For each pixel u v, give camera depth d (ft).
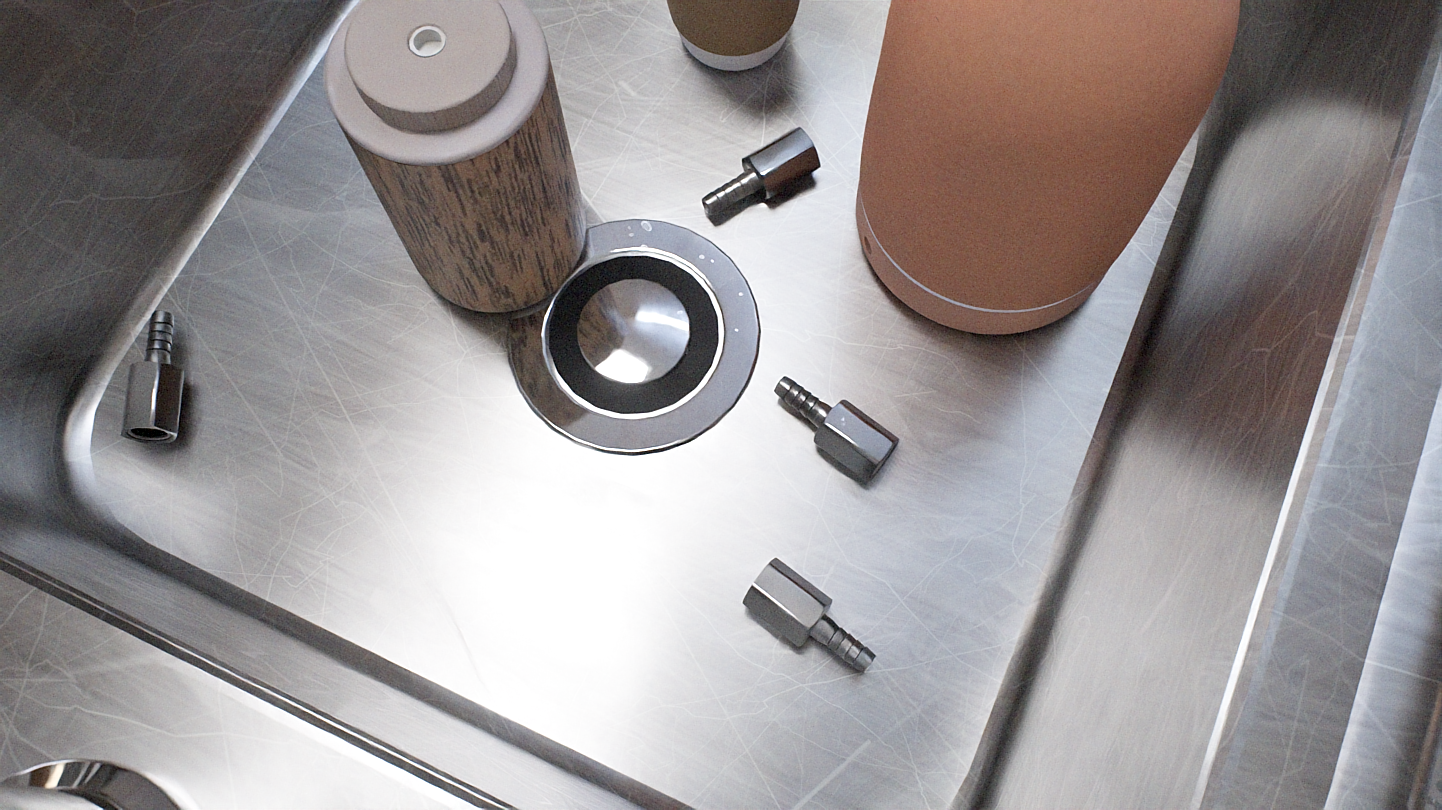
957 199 1.219
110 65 1.333
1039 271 1.301
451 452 1.445
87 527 1.398
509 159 1.206
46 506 1.348
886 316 1.502
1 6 1.183
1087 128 1.075
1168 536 1.070
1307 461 0.854
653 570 1.397
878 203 1.363
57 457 1.427
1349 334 0.884
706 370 1.477
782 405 1.464
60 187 1.330
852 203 1.554
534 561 1.401
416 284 1.518
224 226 1.546
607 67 1.623
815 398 1.425
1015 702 1.333
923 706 1.346
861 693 1.351
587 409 1.460
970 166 1.161
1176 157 1.193
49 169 1.307
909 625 1.376
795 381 1.436
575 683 1.355
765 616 1.344
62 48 1.266
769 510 1.420
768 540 1.409
